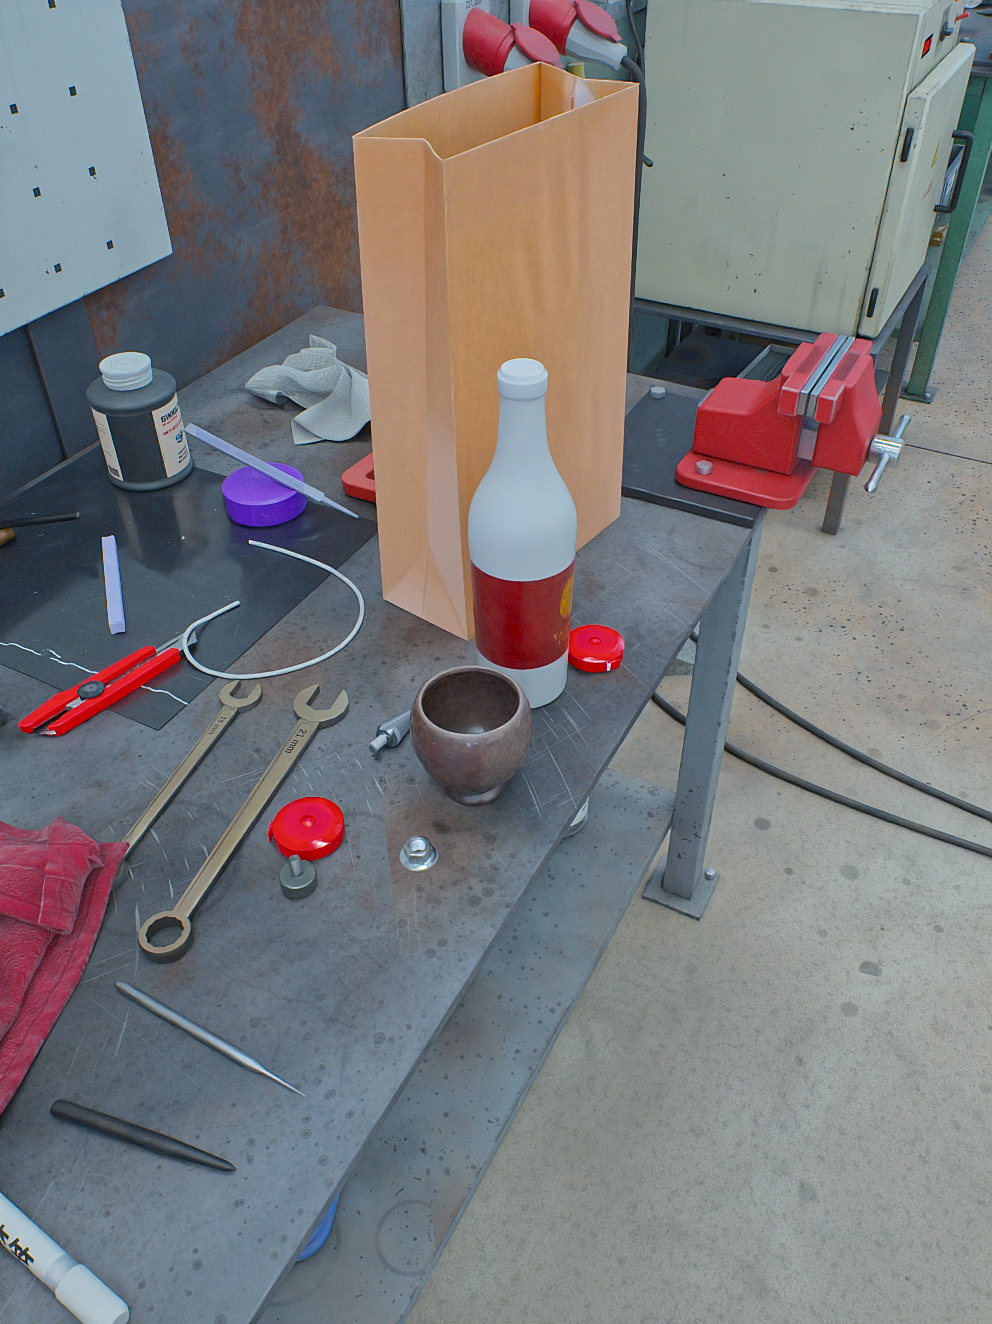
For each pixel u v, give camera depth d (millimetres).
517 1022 1395
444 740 740
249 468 1120
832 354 1072
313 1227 580
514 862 762
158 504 1123
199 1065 647
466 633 945
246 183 1364
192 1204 585
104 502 1127
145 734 864
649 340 2906
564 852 1608
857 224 2185
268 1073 638
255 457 1090
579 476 1001
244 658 935
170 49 1195
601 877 1572
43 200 1083
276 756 833
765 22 2054
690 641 2276
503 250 781
